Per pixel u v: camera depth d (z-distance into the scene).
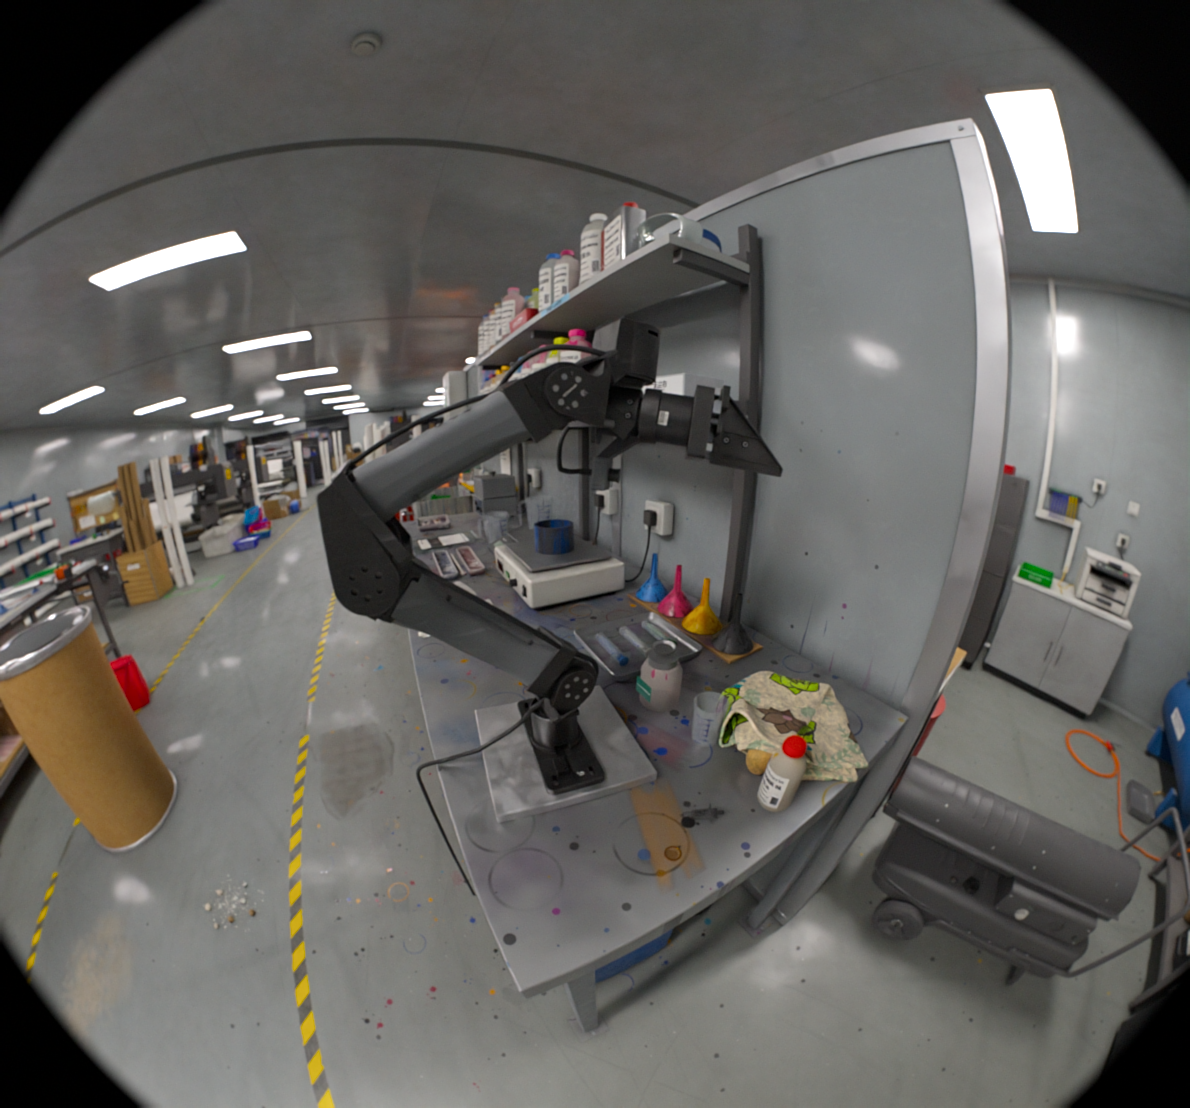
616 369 0.357
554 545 1.026
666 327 0.933
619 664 0.737
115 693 0.785
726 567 0.867
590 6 0.396
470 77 0.693
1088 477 1.356
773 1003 0.627
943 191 0.282
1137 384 0.836
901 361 0.470
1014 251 1.109
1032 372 1.534
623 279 0.711
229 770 1.219
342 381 7.471
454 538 1.524
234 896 0.715
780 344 0.663
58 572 1.029
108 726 0.692
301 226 1.443
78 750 0.527
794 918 0.871
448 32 0.434
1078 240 0.641
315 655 2.213
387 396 11.907
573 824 0.415
